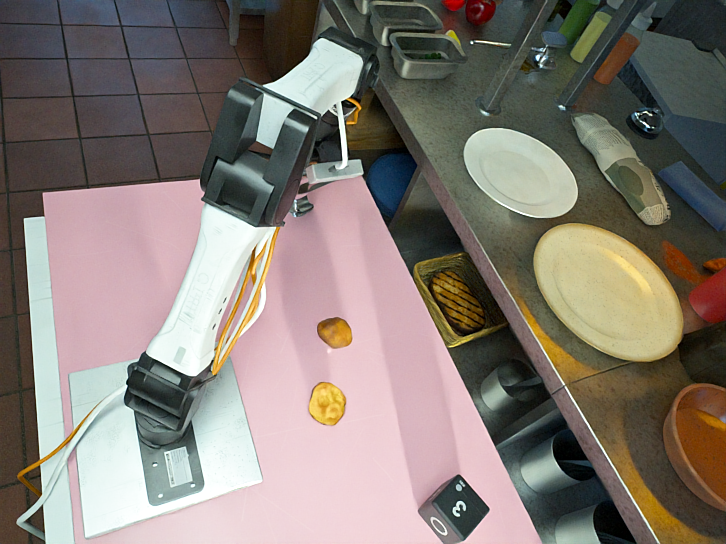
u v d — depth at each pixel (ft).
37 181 5.962
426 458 2.567
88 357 2.427
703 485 2.269
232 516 2.204
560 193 3.374
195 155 6.811
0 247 5.391
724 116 5.085
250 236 1.789
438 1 4.595
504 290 2.864
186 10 8.587
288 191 1.778
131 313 2.604
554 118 3.979
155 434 2.077
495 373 3.652
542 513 3.424
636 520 2.319
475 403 3.764
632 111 4.358
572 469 3.336
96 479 2.111
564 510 3.475
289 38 7.071
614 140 3.672
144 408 2.069
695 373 2.795
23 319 5.030
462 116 3.679
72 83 6.984
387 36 3.810
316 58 1.987
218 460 2.271
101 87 7.078
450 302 4.061
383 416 2.635
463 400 2.805
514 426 3.103
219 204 1.809
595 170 3.720
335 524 2.290
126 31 7.886
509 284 2.872
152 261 2.802
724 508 2.289
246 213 1.904
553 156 3.567
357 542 2.271
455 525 2.213
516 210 3.136
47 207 2.826
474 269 4.258
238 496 2.254
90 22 7.791
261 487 2.298
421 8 4.024
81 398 2.272
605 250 3.175
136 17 8.142
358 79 2.181
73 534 2.036
